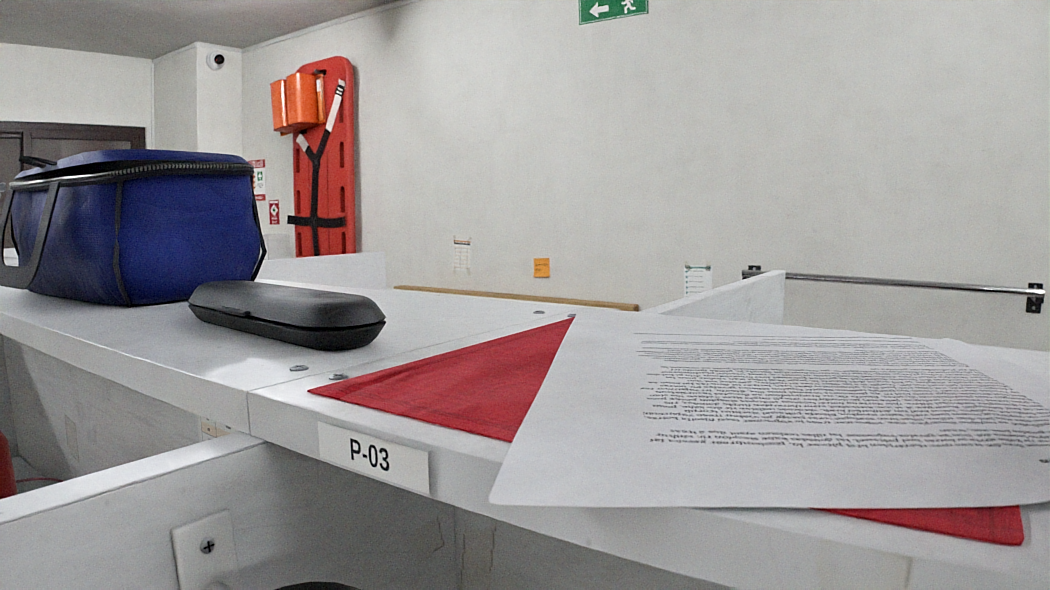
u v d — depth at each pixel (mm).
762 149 2120
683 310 597
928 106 1812
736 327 367
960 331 1839
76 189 455
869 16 1868
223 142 3636
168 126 3679
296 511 253
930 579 116
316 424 217
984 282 1784
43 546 171
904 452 169
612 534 157
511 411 215
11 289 594
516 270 2740
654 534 150
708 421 201
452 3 2760
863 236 1974
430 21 2840
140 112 3720
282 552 248
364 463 204
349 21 3129
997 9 1654
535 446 182
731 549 140
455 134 2835
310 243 3336
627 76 2356
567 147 2534
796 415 205
